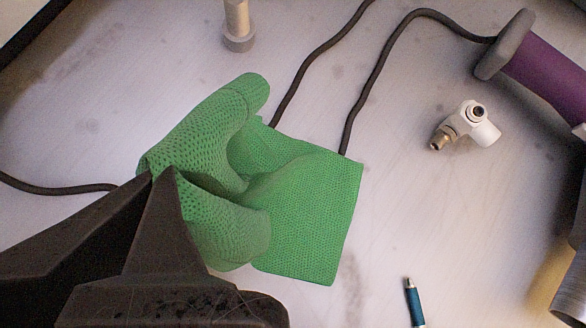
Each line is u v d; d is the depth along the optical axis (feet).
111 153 1.103
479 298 1.112
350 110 1.195
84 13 1.182
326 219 1.090
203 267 0.247
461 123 1.095
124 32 1.181
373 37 1.253
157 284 0.174
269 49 1.212
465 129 1.100
